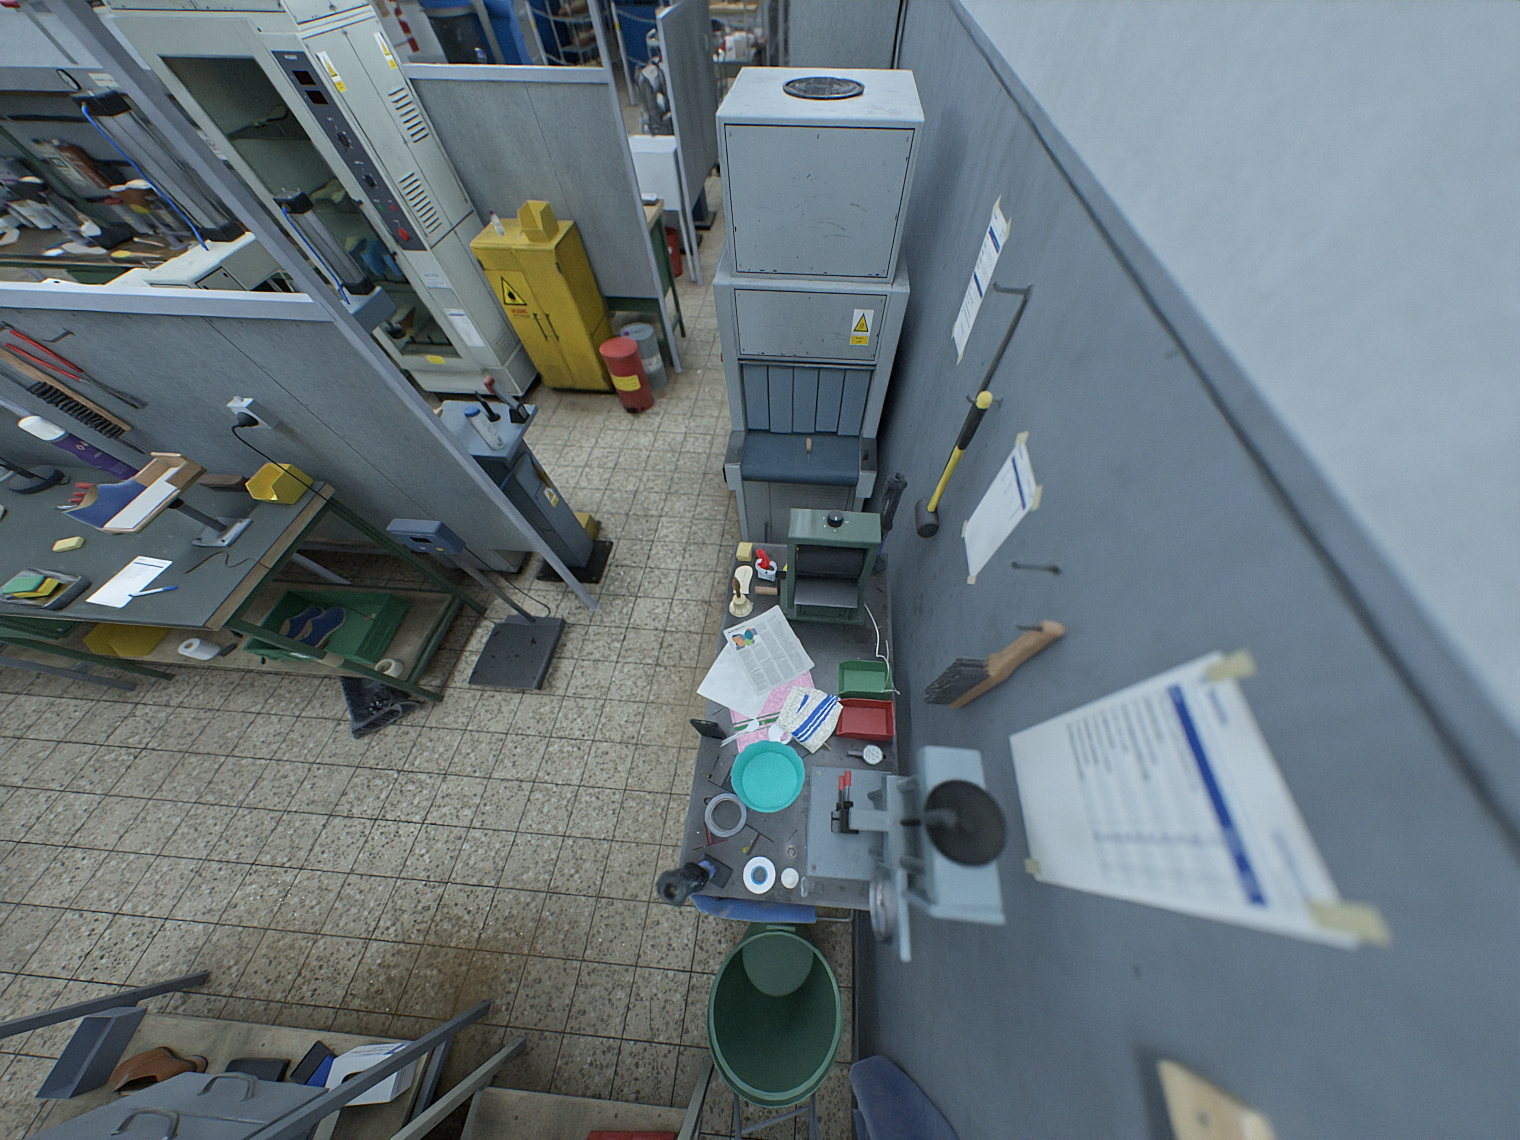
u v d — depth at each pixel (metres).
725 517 2.595
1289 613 0.255
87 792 1.821
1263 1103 0.249
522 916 1.608
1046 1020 0.450
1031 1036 0.473
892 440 1.571
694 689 2.053
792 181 1.014
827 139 0.948
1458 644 0.189
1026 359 0.602
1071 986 0.416
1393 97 0.225
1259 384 0.282
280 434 1.317
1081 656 0.438
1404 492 0.210
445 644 2.169
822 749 1.032
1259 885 0.260
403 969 1.530
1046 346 0.551
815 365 1.383
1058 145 0.553
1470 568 0.187
